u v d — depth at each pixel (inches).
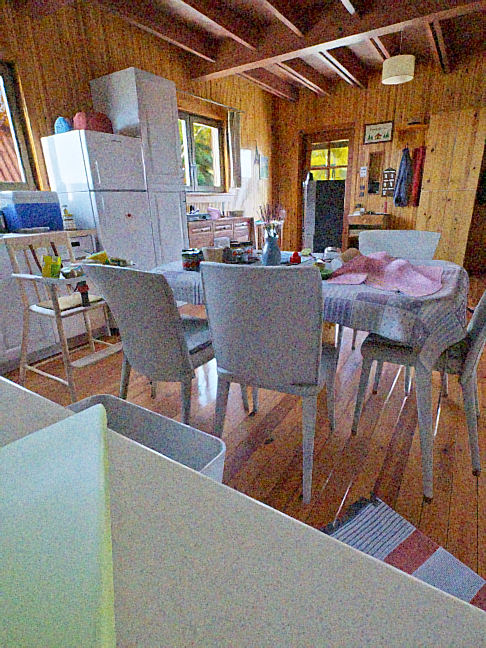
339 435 64.96
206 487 8.92
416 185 194.06
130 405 17.92
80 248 103.75
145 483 9.11
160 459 9.95
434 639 5.73
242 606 6.28
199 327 65.54
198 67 156.75
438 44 148.85
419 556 42.62
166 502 8.51
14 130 105.89
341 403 74.99
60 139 104.66
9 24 99.26
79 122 106.44
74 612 3.42
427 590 6.44
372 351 57.90
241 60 145.51
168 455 16.87
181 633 5.92
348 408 73.14
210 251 65.13
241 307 45.46
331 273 56.42
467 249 194.49
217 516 8.09
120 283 50.52
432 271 59.64
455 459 58.17
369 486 53.35
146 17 118.91
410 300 43.66
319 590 6.50
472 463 54.40
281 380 48.81
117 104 117.34
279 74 190.45
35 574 3.97
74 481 5.37
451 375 84.98
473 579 39.88
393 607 6.19
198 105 166.86
